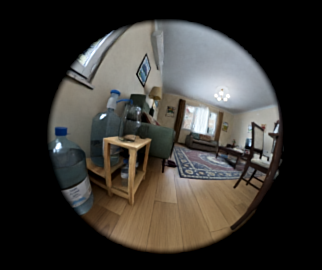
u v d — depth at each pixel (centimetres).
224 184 77.5
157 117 412.0
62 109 20.6
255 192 47.4
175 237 20.3
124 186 43.4
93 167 39.0
